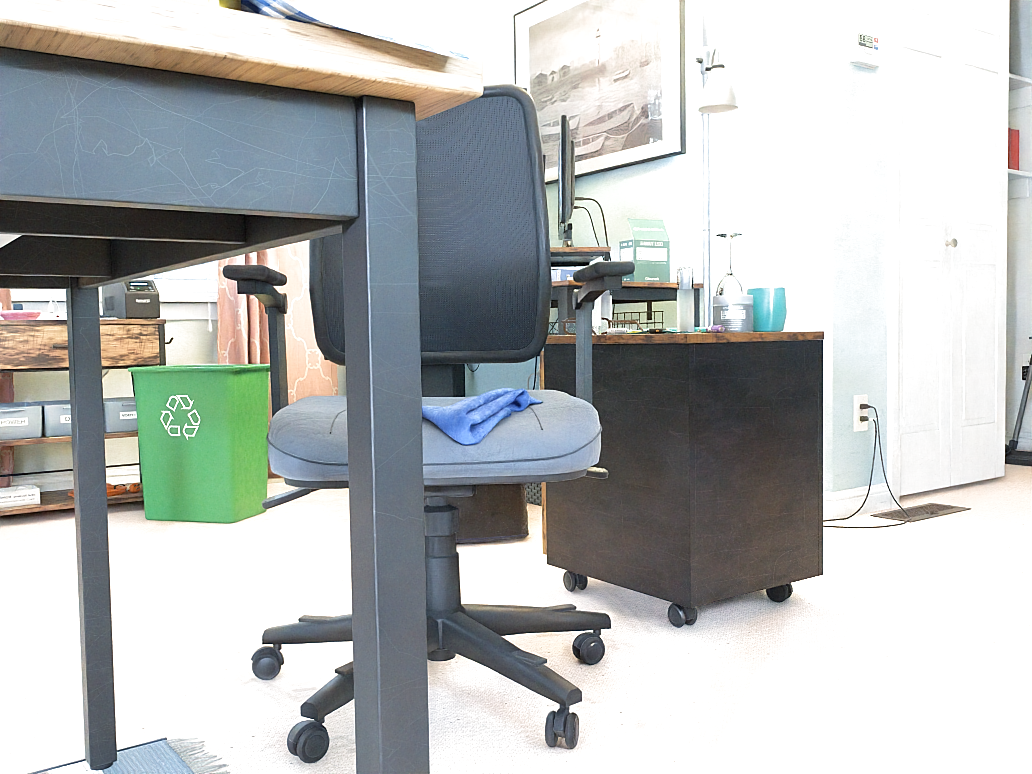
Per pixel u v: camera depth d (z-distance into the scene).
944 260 3.356
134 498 3.278
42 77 0.463
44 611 2.088
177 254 0.888
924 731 1.390
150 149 0.493
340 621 1.613
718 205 3.294
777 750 1.335
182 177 0.503
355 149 0.559
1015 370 4.581
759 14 3.115
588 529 2.053
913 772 1.262
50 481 3.629
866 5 2.985
